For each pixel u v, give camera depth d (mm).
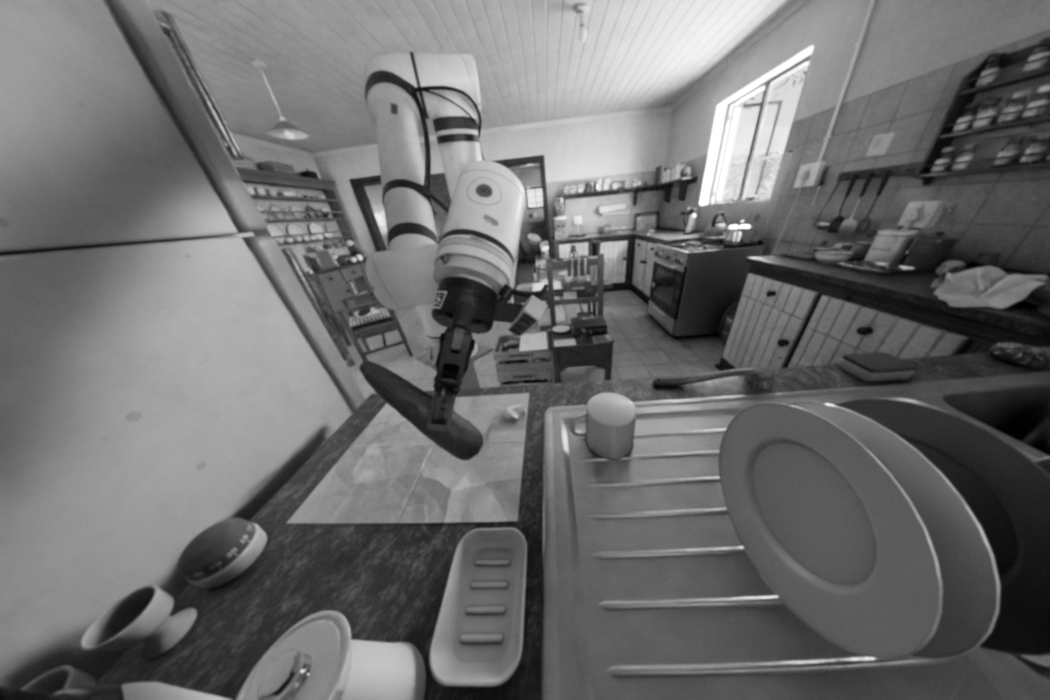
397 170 451
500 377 1905
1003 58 888
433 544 316
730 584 257
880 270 1053
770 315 1471
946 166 1066
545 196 3964
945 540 146
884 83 1271
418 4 1424
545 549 298
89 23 290
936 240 993
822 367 554
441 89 562
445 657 222
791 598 211
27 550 233
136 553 301
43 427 249
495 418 511
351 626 252
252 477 433
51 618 240
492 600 259
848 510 182
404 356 2730
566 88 2609
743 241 2039
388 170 453
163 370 340
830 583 189
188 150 380
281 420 489
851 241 1489
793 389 502
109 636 224
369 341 3202
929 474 153
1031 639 139
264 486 450
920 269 1049
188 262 373
